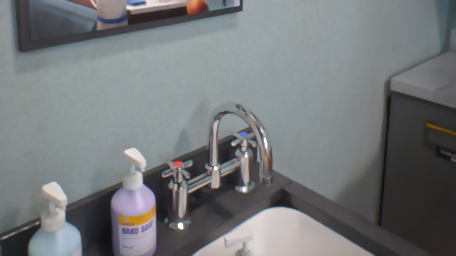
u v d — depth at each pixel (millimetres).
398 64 1557
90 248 788
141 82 839
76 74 748
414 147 1450
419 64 1676
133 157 732
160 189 885
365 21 1364
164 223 853
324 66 1247
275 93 1116
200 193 948
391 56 1513
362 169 1486
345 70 1326
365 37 1378
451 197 1379
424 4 1631
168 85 883
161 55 862
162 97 877
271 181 782
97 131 790
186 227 838
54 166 744
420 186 1450
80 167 777
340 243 863
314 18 1183
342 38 1290
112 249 785
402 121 1471
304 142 1233
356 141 1431
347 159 1408
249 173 952
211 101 970
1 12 654
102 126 795
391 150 1512
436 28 1735
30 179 719
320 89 1250
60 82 731
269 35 1069
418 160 1445
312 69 1210
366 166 1502
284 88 1138
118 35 792
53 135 735
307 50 1182
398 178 1504
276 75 1109
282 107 1144
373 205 1580
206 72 948
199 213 883
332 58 1269
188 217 857
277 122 1138
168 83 883
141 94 843
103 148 803
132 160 733
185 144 936
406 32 1564
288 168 1199
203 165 957
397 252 780
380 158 1565
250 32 1023
